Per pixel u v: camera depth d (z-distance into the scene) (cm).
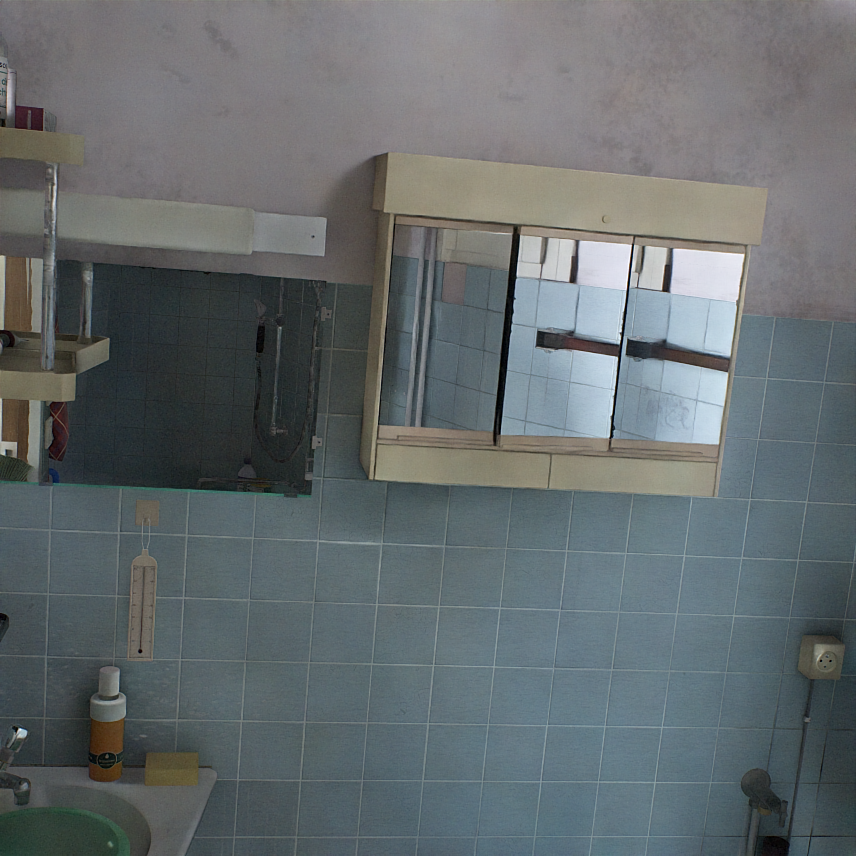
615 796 219.7
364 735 209.6
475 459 187.7
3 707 198.6
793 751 223.9
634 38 194.5
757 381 208.6
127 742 203.1
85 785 196.7
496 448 188.0
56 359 187.2
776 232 204.6
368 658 207.0
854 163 204.5
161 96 184.8
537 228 180.2
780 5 197.3
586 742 216.7
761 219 186.4
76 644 198.5
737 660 218.4
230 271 191.5
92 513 194.7
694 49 196.4
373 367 187.3
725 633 216.9
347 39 187.5
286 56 186.6
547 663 212.5
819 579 217.8
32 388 165.1
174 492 196.2
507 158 195.0
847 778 226.9
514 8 190.6
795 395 210.2
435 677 209.7
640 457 192.1
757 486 212.4
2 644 196.5
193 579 199.5
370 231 193.8
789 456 212.3
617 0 192.9
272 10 184.9
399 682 208.8
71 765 202.0
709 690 218.6
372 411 185.4
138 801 192.6
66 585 196.3
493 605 208.8
